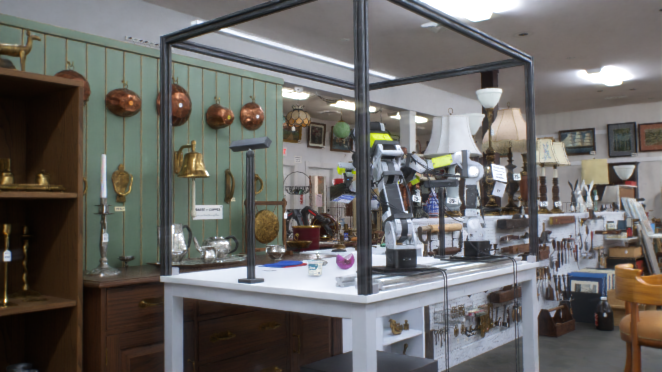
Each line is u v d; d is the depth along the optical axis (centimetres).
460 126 458.3
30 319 230.1
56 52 248.1
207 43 687.6
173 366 213.1
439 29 724.7
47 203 224.1
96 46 262.0
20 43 237.0
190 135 299.2
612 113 1320.2
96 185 259.5
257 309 269.0
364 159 161.1
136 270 250.2
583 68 952.6
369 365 161.1
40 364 224.3
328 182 1339.3
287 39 770.1
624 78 1030.9
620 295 359.5
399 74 977.9
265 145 188.6
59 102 220.3
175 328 214.3
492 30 742.8
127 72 273.2
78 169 211.0
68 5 561.3
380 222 1039.7
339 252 334.2
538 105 1291.5
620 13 683.9
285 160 1216.2
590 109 1349.2
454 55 861.4
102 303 211.7
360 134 162.8
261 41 230.7
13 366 221.0
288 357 283.2
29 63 239.4
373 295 161.9
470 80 1030.7
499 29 739.0
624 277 355.2
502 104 1273.2
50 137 223.9
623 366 433.8
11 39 234.4
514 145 532.2
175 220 290.4
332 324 309.7
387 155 197.1
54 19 550.5
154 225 281.2
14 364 221.3
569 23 718.6
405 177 237.4
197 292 205.0
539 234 583.8
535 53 856.2
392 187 197.8
